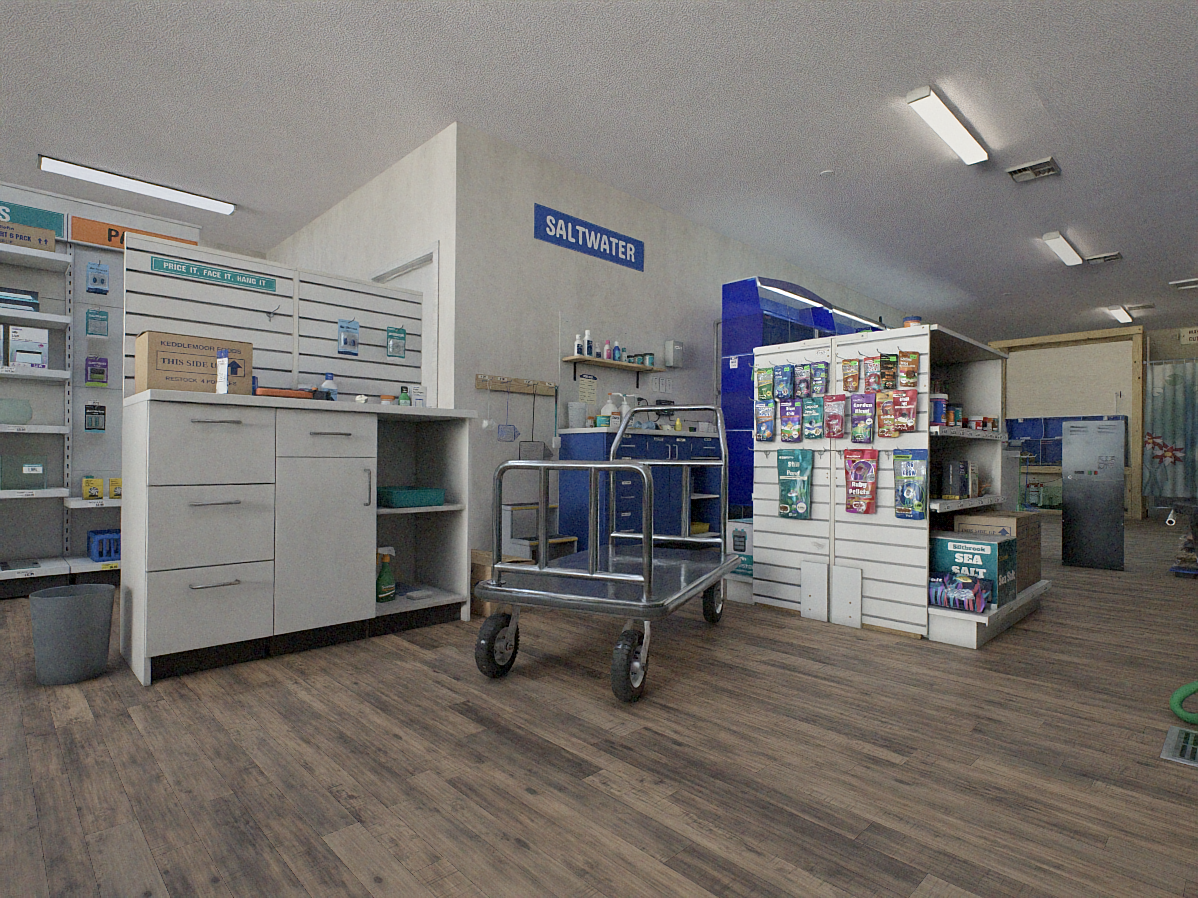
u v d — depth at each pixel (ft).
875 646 7.920
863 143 13.528
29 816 4.064
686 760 4.894
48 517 11.260
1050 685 6.599
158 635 6.367
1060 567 13.918
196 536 6.592
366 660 7.207
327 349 8.999
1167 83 11.287
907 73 11.062
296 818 4.068
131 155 14.367
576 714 5.749
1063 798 4.391
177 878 3.484
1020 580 9.204
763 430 9.766
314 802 4.257
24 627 8.438
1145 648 7.936
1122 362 27.416
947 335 8.615
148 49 10.588
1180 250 20.190
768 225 18.338
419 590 9.166
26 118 12.813
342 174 15.246
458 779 4.576
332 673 6.769
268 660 7.177
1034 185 15.517
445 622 8.861
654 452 14.614
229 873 3.530
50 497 11.278
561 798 4.334
